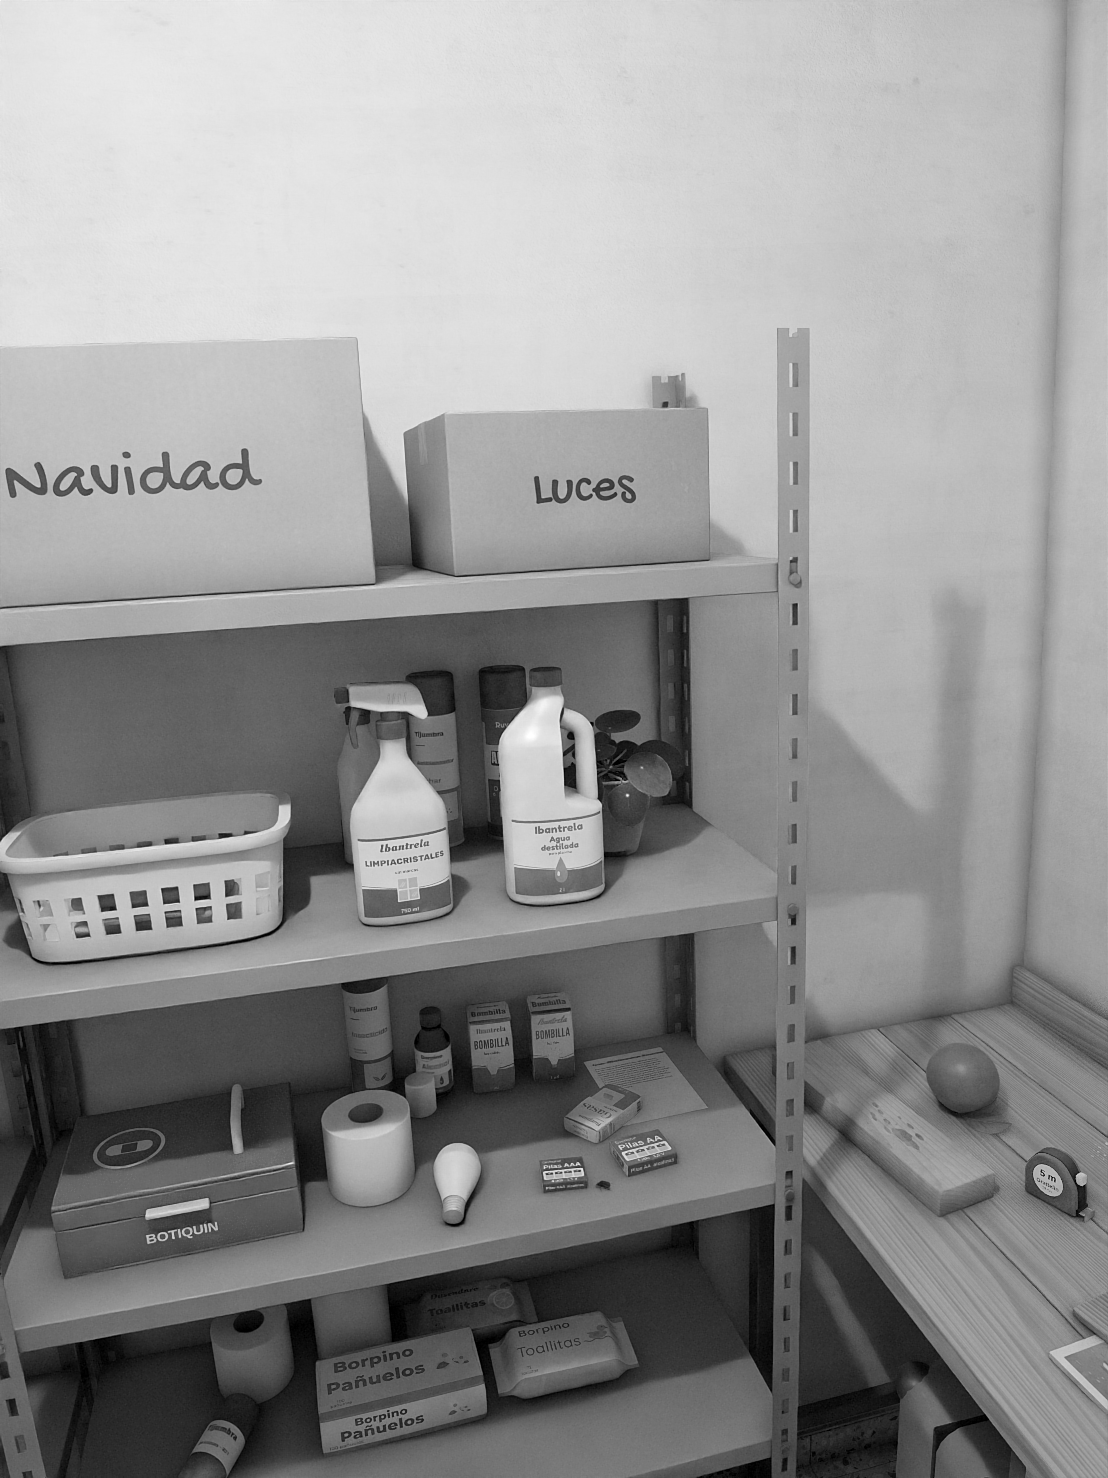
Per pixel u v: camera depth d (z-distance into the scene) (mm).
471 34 1313
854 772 1659
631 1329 1567
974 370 1571
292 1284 1152
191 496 998
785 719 1152
